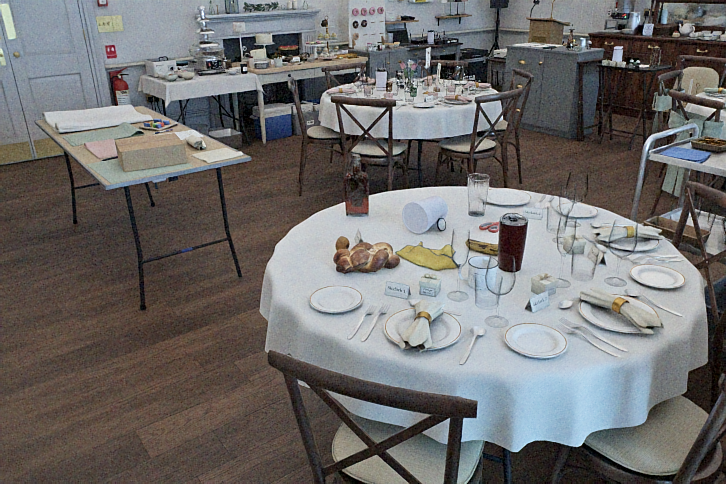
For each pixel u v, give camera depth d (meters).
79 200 4.910
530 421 1.482
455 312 1.702
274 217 4.473
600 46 7.268
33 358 2.871
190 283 3.539
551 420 1.489
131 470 2.204
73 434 2.385
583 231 2.213
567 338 1.576
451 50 8.054
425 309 1.630
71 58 5.931
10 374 2.758
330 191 4.979
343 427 1.686
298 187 5.090
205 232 4.239
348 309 1.706
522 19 8.721
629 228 2.092
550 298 1.768
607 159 5.638
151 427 2.413
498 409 1.466
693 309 1.696
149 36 6.288
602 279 1.869
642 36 6.824
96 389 2.644
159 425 2.422
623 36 6.979
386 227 2.288
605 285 1.834
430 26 8.436
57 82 5.930
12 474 2.199
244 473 2.179
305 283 1.888
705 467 1.562
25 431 2.407
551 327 1.598
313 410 2.485
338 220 2.363
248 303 3.308
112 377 2.721
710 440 1.328
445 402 1.171
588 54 6.076
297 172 5.477
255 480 2.148
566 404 1.456
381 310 1.722
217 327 3.089
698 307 1.707
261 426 2.404
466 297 1.785
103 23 5.979
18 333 3.078
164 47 6.413
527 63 6.490
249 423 2.422
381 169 5.505
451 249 2.057
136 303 3.335
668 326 1.618
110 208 4.724
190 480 2.154
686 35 6.745
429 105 4.325
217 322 3.133
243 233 4.208
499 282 1.866
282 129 6.605
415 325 1.565
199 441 2.334
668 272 1.879
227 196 4.921
